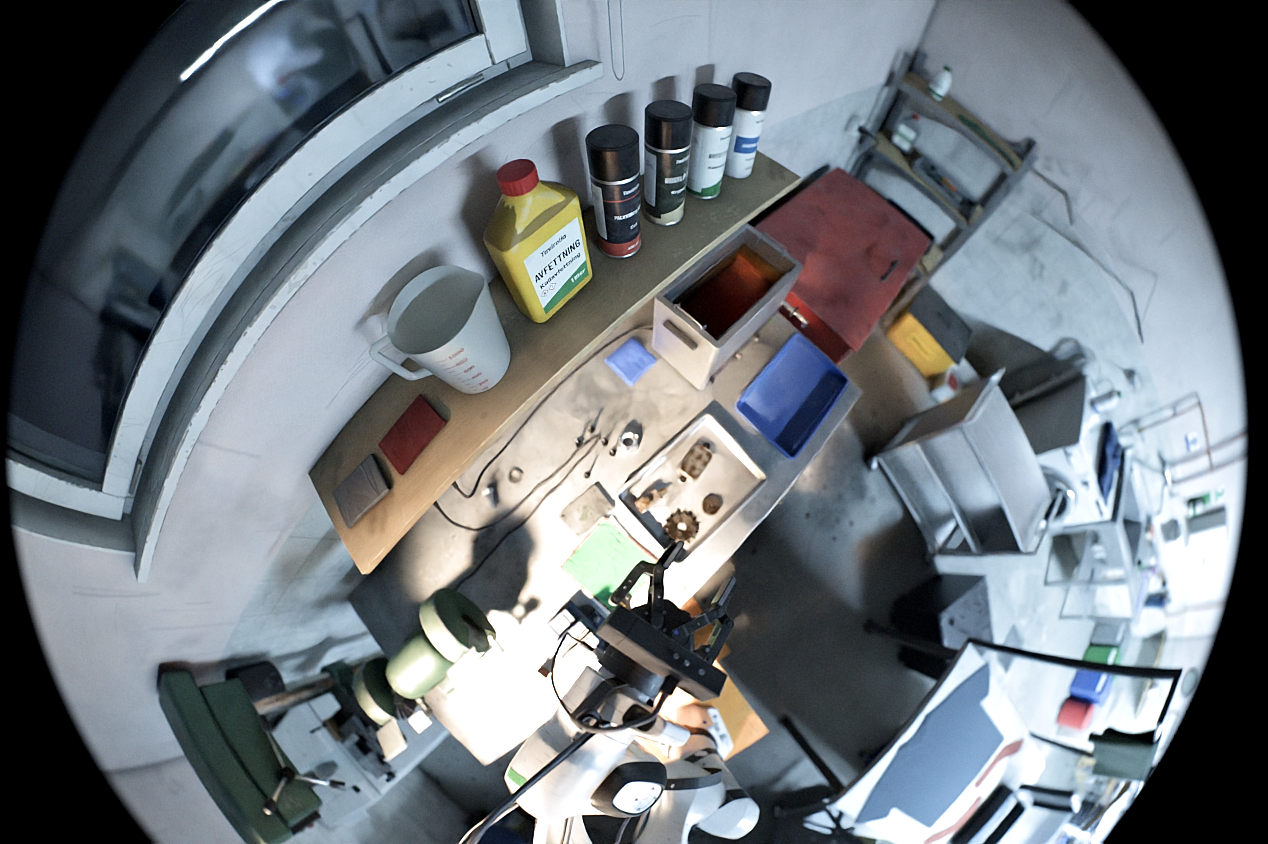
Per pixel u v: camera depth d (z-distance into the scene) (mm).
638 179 409
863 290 994
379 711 577
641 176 585
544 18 248
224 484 331
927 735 794
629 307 518
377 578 879
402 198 322
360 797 723
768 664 1587
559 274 454
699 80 456
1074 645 1296
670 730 274
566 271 461
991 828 493
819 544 1714
